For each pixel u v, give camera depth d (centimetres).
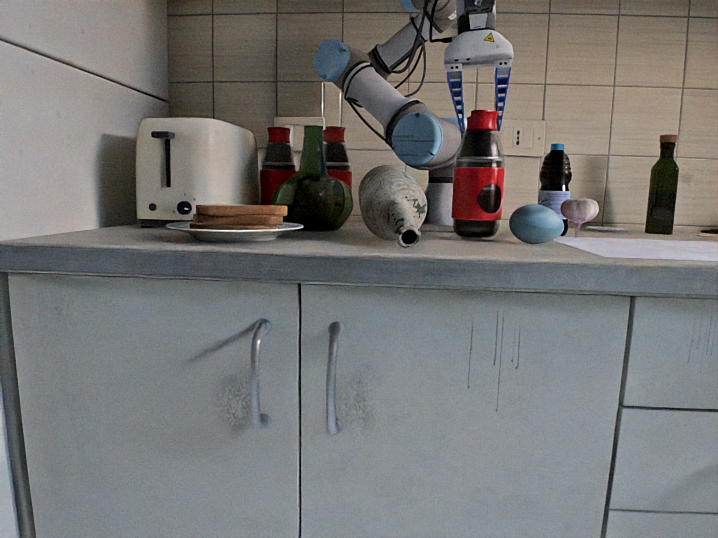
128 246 60.5
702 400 59.1
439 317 60.3
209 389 64.3
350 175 99.5
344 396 62.9
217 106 116.1
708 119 107.5
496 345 60.2
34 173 72.1
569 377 60.1
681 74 106.6
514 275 56.8
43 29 72.2
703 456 60.2
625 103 108.5
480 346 60.4
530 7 107.2
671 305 57.7
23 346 65.7
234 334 62.8
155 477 67.0
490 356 60.5
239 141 92.7
